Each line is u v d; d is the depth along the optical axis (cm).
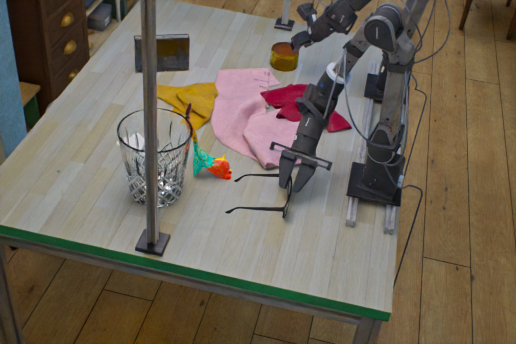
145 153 129.2
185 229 150.1
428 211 292.3
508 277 265.9
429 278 262.0
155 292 245.3
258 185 163.7
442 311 249.7
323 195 162.9
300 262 145.3
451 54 404.0
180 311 239.7
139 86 192.9
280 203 159.4
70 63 318.3
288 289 139.1
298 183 156.7
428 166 317.0
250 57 210.8
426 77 380.5
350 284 141.6
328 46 220.5
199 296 245.6
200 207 156.0
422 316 247.1
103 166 164.4
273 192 162.2
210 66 204.7
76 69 326.1
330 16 180.3
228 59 208.8
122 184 159.9
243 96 192.4
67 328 230.1
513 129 347.2
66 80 317.5
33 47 291.9
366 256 148.3
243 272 141.7
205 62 206.2
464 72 388.5
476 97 368.4
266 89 196.4
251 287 141.2
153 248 143.2
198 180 163.3
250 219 154.3
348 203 161.4
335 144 179.3
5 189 155.2
